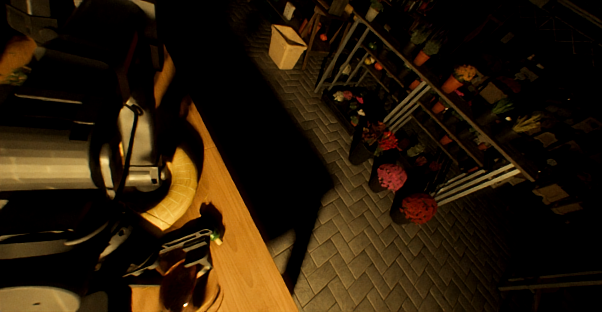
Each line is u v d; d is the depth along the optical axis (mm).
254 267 538
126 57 233
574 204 2695
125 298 195
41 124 145
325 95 2517
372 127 1912
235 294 490
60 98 161
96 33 216
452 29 7701
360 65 2678
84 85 179
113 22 234
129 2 265
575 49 6081
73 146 148
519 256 2444
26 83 161
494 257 2241
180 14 2411
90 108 165
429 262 1834
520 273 2268
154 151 424
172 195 508
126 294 198
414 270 1719
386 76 2510
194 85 1876
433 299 1630
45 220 150
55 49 181
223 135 1696
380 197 2048
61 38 195
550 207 2875
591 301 2525
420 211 1714
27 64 594
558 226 2817
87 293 185
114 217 207
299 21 3078
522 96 7090
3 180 138
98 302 179
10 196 157
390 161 2465
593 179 2625
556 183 2768
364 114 2313
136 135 389
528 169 1423
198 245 261
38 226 146
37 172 142
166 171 498
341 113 2418
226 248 536
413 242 1885
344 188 1913
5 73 557
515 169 1414
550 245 2901
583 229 3041
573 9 4508
